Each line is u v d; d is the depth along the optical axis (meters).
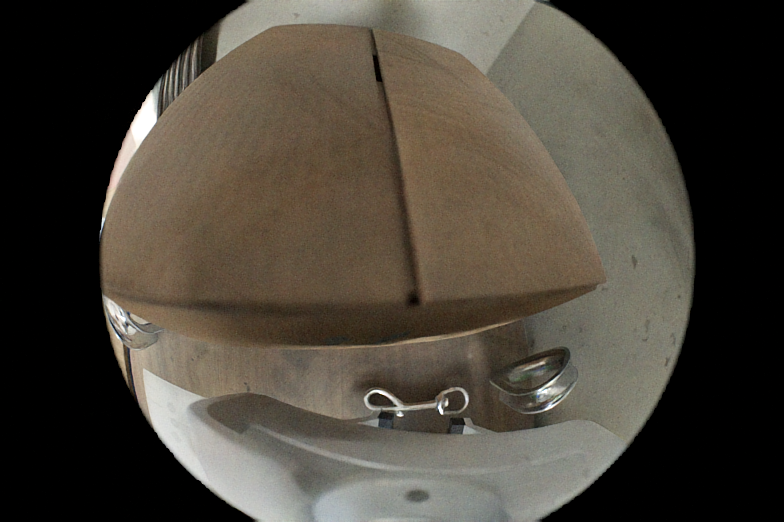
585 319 0.190
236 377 0.150
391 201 0.068
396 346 0.208
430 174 0.079
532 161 0.116
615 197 0.156
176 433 0.089
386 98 0.098
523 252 0.078
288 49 0.104
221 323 0.058
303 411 0.100
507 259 0.074
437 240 0.067
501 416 0.205
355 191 0.066
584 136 0.182
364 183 0.068
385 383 0.191
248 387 0.151
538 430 0.082
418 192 0.073
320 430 0.084
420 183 0.075
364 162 0.072
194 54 0.133
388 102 0.095
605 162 0.162
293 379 0.168
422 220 0.069
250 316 0.051
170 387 0.113
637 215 0.131
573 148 0.202
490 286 0.067
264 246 0.051
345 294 0.053
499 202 0.085
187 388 0.123
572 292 0.093
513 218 0.084
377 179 0.070
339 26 0.162
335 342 0.122
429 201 0.073
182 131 0.054
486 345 0.236
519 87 0.268
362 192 0.066
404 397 0.190
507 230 0.080
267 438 0.066
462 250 0.069
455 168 0.085
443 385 0.205
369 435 0.087
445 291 0.061
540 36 0.184
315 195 0.061
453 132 0.098
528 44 0.216
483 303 0.073
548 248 0.085
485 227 0.076
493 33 0.248
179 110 0.057
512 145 0.115
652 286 0.113
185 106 0.059
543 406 0.141
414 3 0.203
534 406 0.149
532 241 0.083
